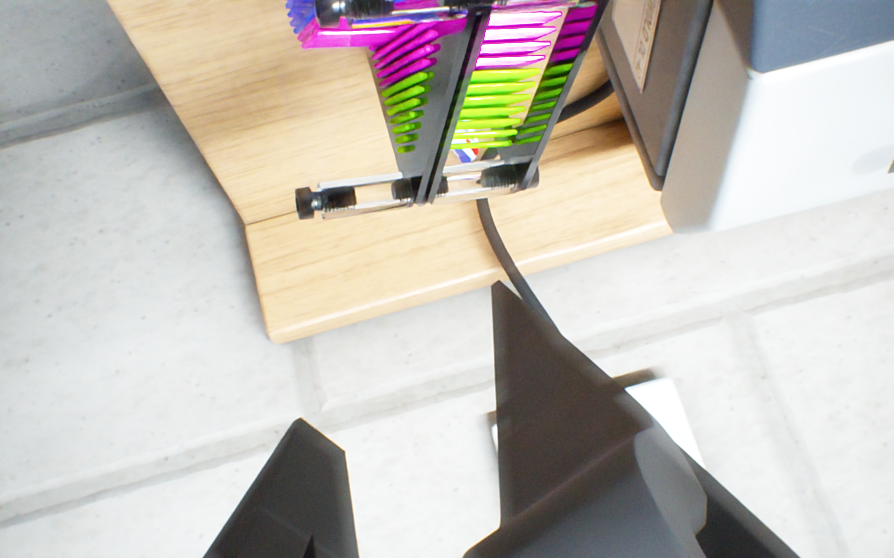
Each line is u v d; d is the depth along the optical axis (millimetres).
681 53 356
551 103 300
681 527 94
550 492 103
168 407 555
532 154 319
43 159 617
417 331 556
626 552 92
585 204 551
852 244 550
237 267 580
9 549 536
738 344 536
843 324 535
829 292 542
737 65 315
